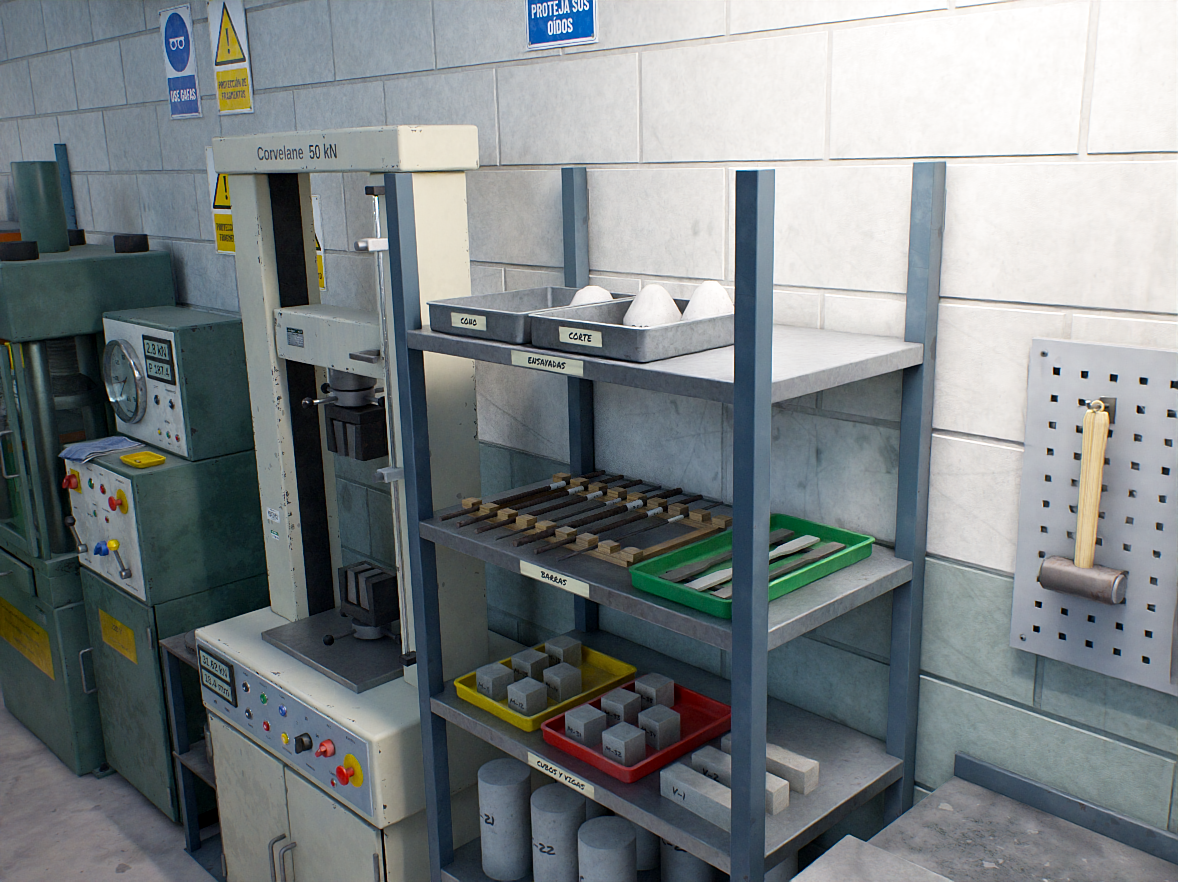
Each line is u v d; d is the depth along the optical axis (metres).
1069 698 1.659
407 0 2.457
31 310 3.196
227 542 3.112
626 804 1.746
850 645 1.930
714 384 1.456
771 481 1.982
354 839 2.296
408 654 2.304
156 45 3.339
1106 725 1.626
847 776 1.800
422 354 1.961
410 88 2.508
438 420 2.190
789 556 1.784
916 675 1.823
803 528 1.876
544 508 2.001
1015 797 1.740
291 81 2.852
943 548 1.761
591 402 2.266
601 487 2.110
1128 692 1.594
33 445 3.284
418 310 1.941
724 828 1.666
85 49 3.702
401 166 2.020
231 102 3.079
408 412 1.970
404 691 2.345
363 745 2.182
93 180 3.860
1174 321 1.460
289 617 2.715
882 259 1.742
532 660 2.115
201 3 3.102
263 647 2.576
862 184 1.743
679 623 1.586
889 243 1.728
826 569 1.699
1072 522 1.586
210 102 3.172
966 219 1.632
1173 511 1.485
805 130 1.798
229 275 3.287
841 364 1.536
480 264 2.454
